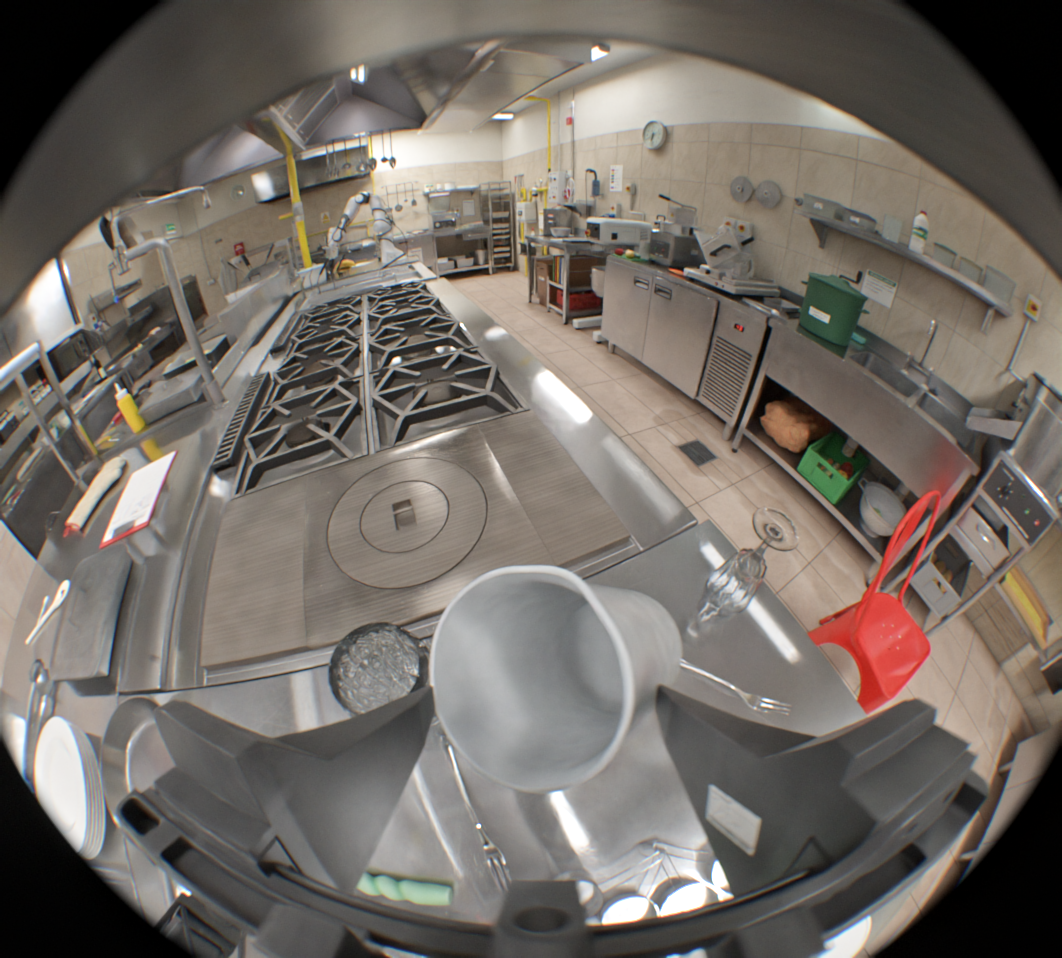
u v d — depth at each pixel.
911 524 0.626
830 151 1.000
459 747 0.091
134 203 0.852
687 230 2.021
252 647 0.350
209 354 1.012
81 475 0.642
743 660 0.356
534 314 3.847
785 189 1.434
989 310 0.572
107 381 1.471
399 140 3.906
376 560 0.476
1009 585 0.520
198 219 3.066
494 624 0.130
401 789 0.067
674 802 0.240
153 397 0.826
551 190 3.719
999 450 0.524
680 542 0.504
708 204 2.056
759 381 1.668
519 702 0.128
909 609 1.053
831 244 1.350
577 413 0.775
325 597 0.424
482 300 4.362
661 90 1.742
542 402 0.809
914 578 0.980
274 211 3.754
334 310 1.467
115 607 0.317
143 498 0.552
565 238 3.144
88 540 0.426
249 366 1.089
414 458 0.645
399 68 1.109
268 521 0.521
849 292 1.080
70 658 0.182
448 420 0.861
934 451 0.809
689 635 0.393
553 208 3.944
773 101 1.084
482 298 4.439
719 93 1.363
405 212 4.825
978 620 0.780
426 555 0.486
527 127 3.712
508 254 5.573
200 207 2.958
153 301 2.203
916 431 0.880
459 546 0.499
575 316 3.794
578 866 0.195
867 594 0.768
